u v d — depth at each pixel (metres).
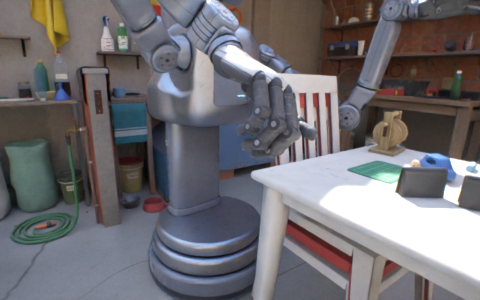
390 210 0.533
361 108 1.097
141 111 1.953
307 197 0.597
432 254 0.396
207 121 1.059
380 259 0.652
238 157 2.600
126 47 2.148
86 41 2.069
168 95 1.096
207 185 1.398
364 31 2.893
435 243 0.421
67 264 1.368
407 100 2.098
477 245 0.413
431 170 0.580
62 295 1.163
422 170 0.581
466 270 0.359
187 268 1.125
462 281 0.361
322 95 1.029
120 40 2.109
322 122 1.037
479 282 0.344
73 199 2.013
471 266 0.364
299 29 3.186
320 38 3.392
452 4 0.810
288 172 0.748
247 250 1.194
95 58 2.133
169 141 1.257
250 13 2.788
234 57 0.429
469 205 0.536
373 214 0.517
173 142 1.245
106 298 1.162
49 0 1.797
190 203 1.355
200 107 1.015
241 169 2.920
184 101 1.031
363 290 0.660
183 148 1.263
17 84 1.894
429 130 2.480
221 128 2.421
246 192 2.334
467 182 0.533
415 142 2.603
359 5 2.893
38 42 1.902
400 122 0.973
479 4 0.774
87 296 1.167
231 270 1.148
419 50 2.334
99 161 1.617
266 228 0.775
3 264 1.336
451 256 0.387
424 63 2.438
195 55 0.950
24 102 1.635
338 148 1.098
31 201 1.835
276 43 3.058
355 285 0.679
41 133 2.049
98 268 1.351
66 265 1.360
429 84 2.430
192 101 1.010
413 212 0.525
